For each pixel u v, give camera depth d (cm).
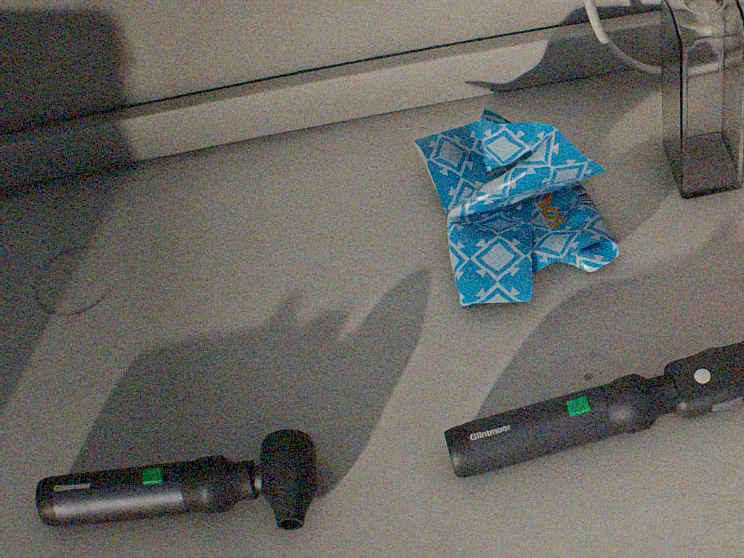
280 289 87.6
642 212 92.1
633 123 97.3
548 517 77.5
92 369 83.2
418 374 83.6
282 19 91.3
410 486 78.6
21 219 91.2
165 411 81.4
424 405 82.2
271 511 77.2
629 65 97.1
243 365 83.7
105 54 89.0
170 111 92.3
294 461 75.8
